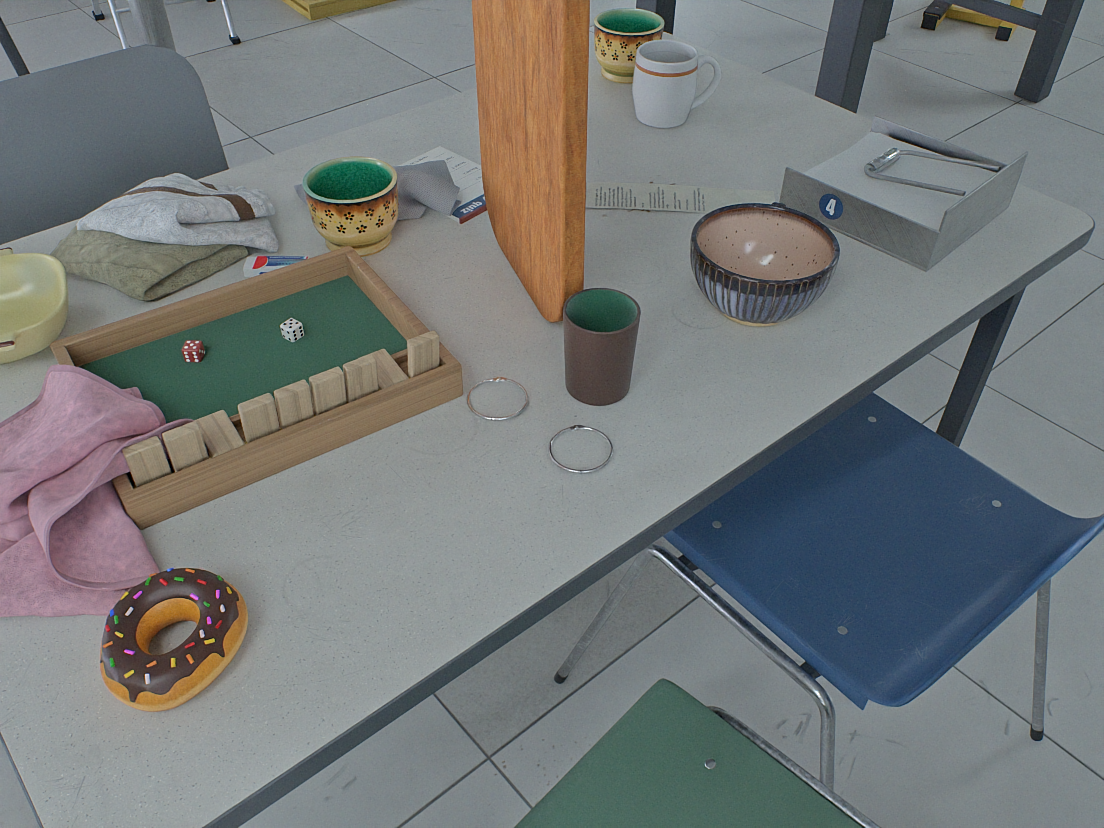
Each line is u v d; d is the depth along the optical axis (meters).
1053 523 1.164
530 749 1.424
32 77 1.210
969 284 1.027
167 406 0.859
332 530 0.767
